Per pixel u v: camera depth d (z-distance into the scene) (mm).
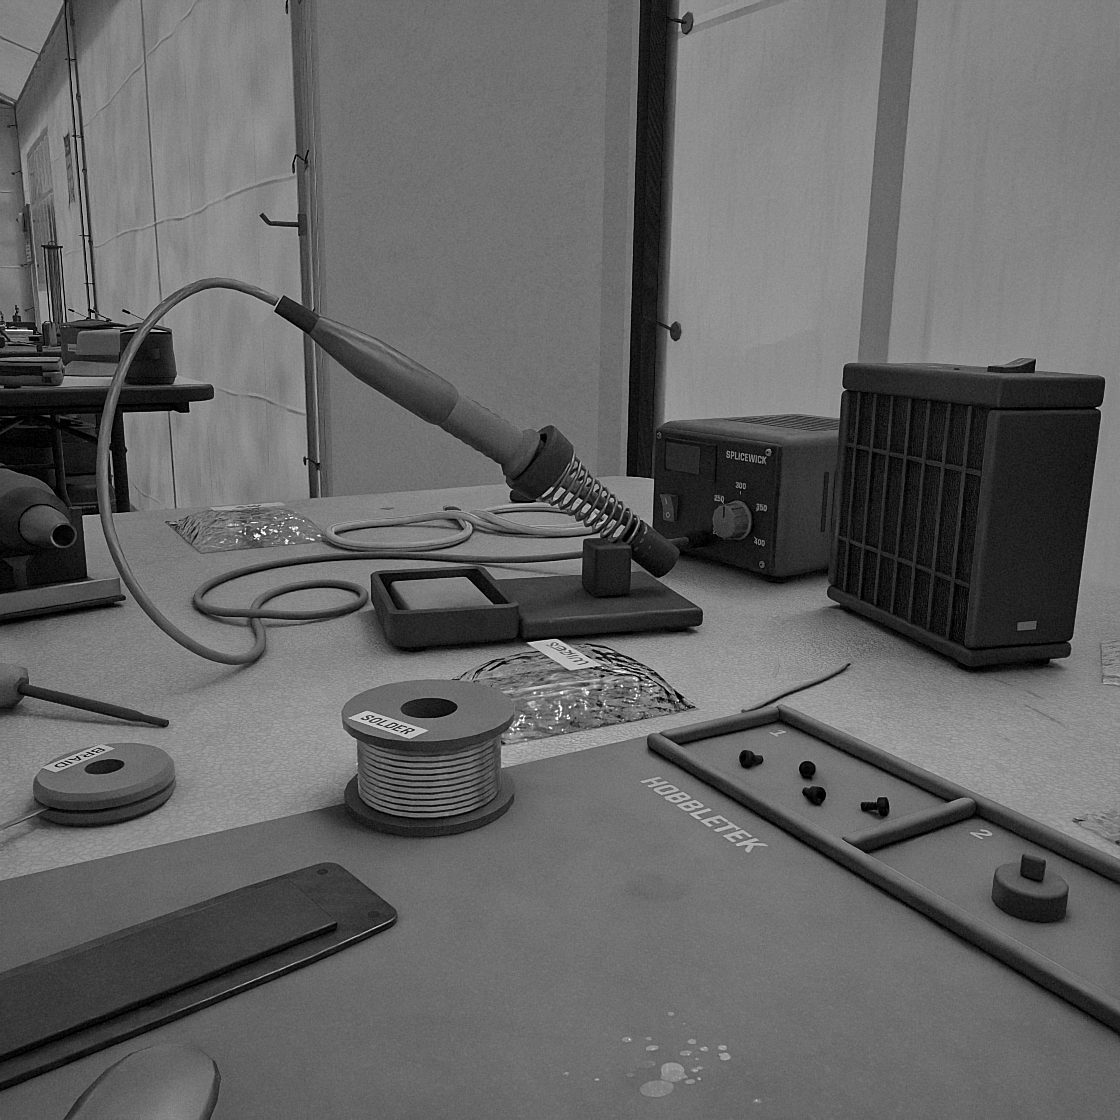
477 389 1494
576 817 327
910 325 826
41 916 269
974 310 774
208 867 294
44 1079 212
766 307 964
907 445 505
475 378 1496
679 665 480
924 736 402
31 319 7148
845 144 864
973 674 474
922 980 248
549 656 429
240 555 684
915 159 806
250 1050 222
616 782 352
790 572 626
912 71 801
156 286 3415
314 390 2121
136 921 268
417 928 266
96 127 4160
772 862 301
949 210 784
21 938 260
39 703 423
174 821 327
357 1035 227
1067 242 707
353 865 296
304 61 1976
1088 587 633
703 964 253
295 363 2215
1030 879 279
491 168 1393
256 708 421
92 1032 223
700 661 486
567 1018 233
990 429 448
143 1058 168
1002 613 467
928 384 486
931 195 797
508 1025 231
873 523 540
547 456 511
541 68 1260
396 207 1675
